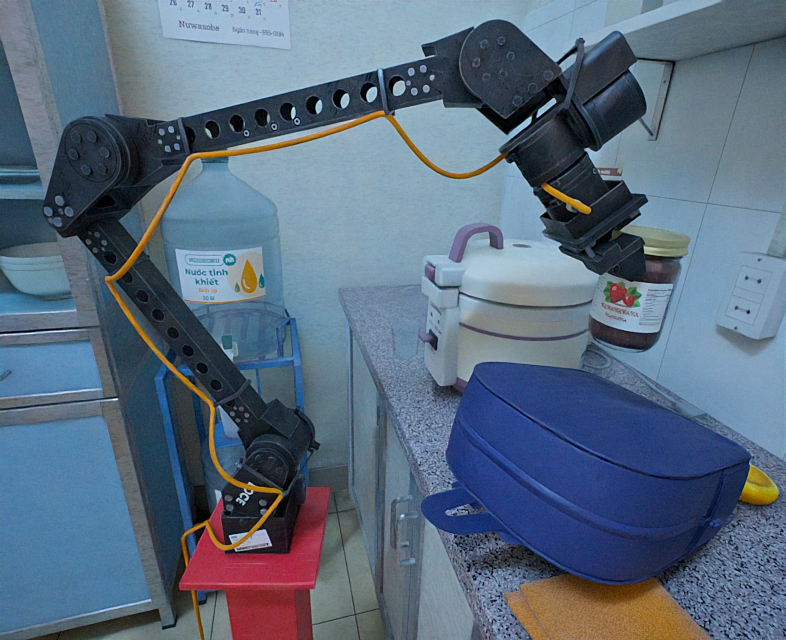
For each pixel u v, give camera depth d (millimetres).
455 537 525
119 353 952
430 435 711
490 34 358
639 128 905
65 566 1054
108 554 1073
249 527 589
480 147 1394
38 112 724
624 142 946
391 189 1369
